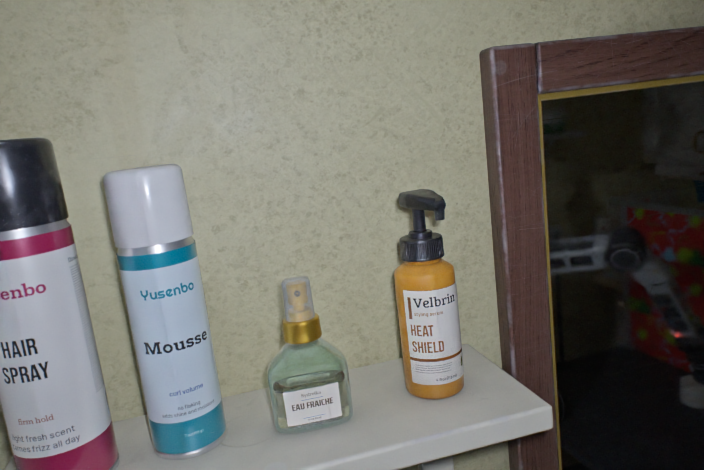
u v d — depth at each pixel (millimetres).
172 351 362
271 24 438
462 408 396
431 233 406
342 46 454
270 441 383
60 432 341
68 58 407
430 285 395
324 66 453
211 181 444
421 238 402
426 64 473
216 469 358
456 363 411
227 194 449
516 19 487
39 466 341
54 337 335
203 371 375
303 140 457
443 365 405
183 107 431
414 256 399
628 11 513
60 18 402
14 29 396
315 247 473
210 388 381
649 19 519
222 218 450
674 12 525
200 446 377
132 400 454
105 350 443
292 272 471
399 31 464
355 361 497
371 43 459
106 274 435
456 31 476
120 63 416
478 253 511
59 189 343
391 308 498
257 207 456
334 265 479
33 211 324
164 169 351
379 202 481
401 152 479
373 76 464
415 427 379
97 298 436
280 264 468
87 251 429
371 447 362
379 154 475
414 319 402
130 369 450
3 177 314
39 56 402
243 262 460
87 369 352
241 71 438
